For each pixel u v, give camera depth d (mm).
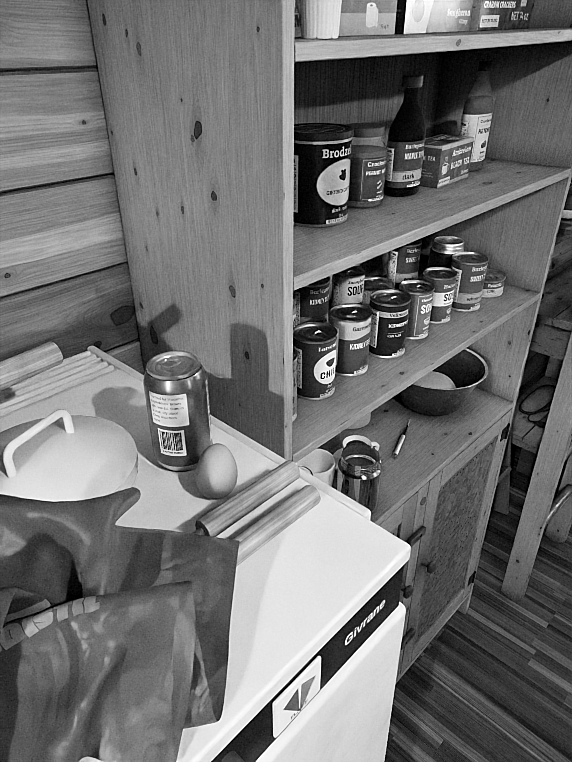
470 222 1465
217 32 646
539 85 1250
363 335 1042
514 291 1418
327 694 532
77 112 824
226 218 751
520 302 1361
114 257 946
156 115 770
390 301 1100
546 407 2634
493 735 1682
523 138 1309
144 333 1013
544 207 1332
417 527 1376
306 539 559
